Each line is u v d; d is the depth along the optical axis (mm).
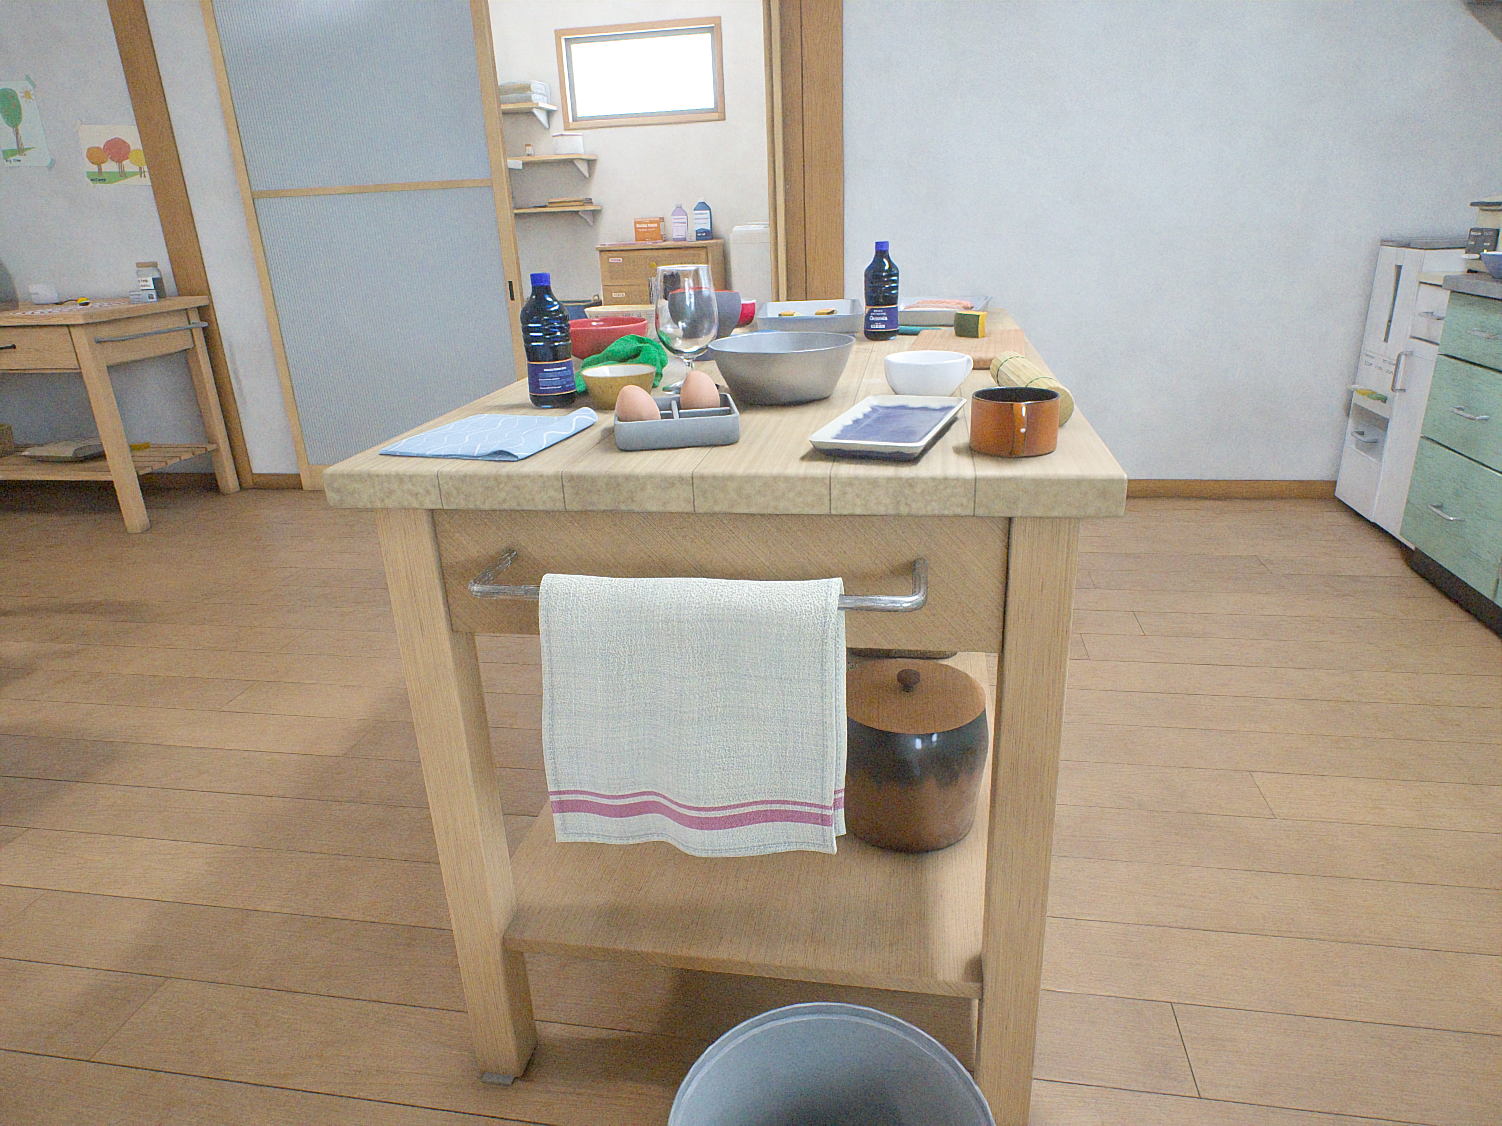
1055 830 1713
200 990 1442
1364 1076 1218
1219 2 2963
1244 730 1999
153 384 4121
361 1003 1404
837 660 882
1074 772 1882
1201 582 2752
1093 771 1882
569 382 1209
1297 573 2783
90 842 1805
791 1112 922
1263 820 1715
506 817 1823
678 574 976
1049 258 3308
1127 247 3252
